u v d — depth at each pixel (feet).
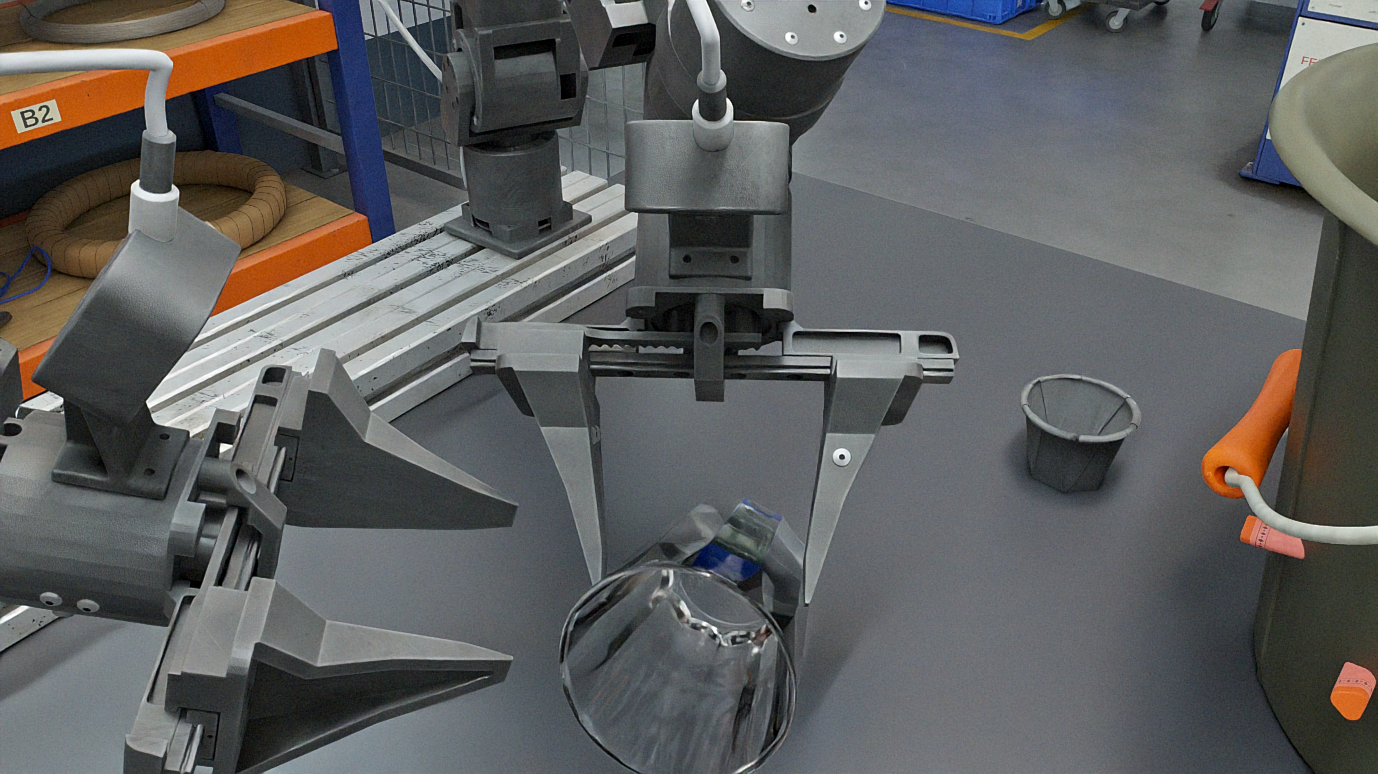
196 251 0.947
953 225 2.762
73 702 1.528
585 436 1.240
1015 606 1.677
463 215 2.439
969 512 1.858
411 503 1.278
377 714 1.071
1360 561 1.224
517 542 1.802
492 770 1.437
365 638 1.029
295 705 1.070
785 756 1.454
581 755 1.457
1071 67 11.675
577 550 1.785
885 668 1.578
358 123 7.304
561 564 1.759
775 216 1.301
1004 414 2.091
